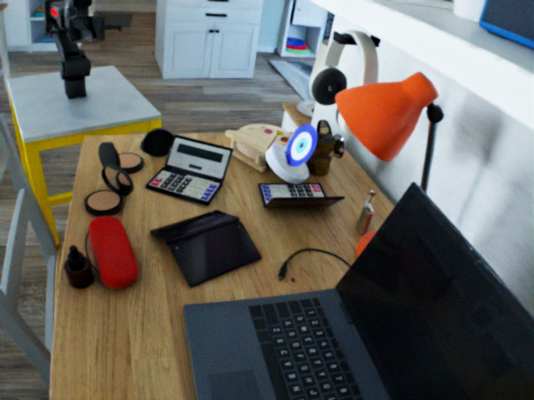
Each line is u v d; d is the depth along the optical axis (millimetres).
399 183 875
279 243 709
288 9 3951
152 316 528
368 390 452
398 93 534
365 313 528
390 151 546
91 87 1180
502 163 604
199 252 624
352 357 497
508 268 583
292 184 869
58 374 415
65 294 530
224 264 628
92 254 611
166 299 560
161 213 733
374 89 547
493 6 391
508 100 288
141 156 893
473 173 666
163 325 518
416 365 423
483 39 361
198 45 3172
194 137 1006
